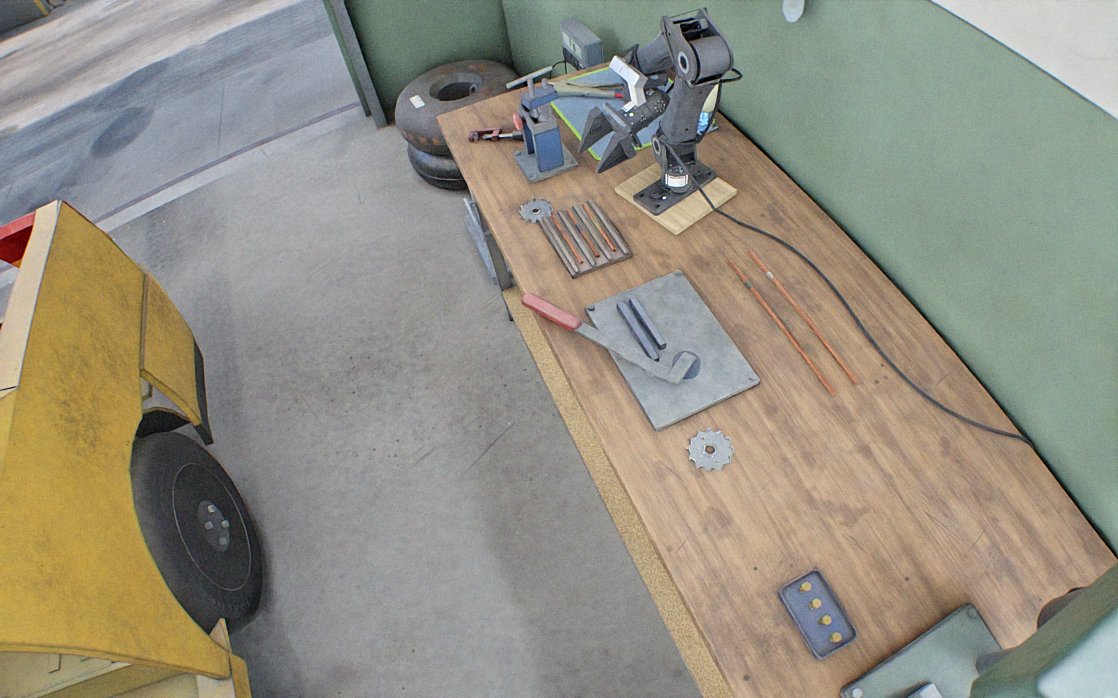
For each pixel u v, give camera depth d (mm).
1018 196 751
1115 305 649
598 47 1795
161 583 1121
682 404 972
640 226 1233
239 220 2777
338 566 1732
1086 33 552
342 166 2926
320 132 3153
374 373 2151
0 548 778
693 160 1201
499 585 1669
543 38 2595
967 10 695
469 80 2590
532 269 1190
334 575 1715
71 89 4373
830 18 966
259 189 2908
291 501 1873
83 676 1069
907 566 784
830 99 1072
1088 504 783
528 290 1159
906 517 828
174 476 1407
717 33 917
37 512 882
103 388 1240
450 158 2555
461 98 2677
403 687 1505
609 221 1233
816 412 951
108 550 1014
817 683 708
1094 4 530
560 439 1932
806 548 823
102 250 1459
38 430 973
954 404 927
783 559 818
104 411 1208
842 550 814
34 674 1073
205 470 1595
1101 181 610
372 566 1727
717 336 1043
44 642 768
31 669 1080
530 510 1799
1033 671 373
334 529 1806
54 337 1132
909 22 805
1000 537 784
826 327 1045
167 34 4698
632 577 1651
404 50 2980
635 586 1634
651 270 1160
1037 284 773
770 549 829
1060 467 826
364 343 2236
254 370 2211
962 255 909
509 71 2577
